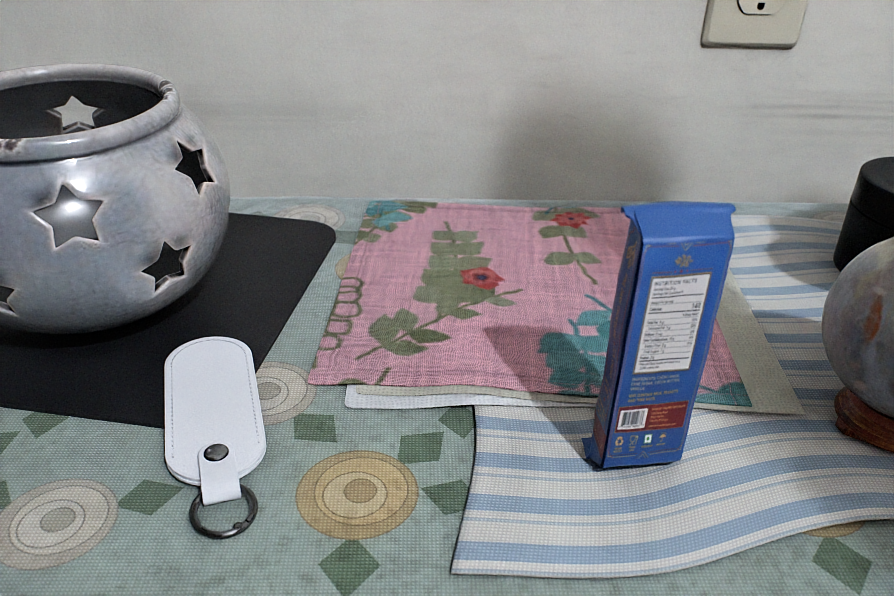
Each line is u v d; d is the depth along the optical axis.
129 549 0.290
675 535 0.301
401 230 0.507
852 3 0.560
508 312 0.424
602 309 0.430
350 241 0.499
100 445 0.336
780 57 0.578
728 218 0.276
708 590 0.283
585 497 0.316
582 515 0.308
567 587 0.282
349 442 0.342
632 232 0.283
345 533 0.300
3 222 0.325
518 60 0.573
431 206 0.540
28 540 0.292
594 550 0.293
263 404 0.362
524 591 0.280
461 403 0.361
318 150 0.603
